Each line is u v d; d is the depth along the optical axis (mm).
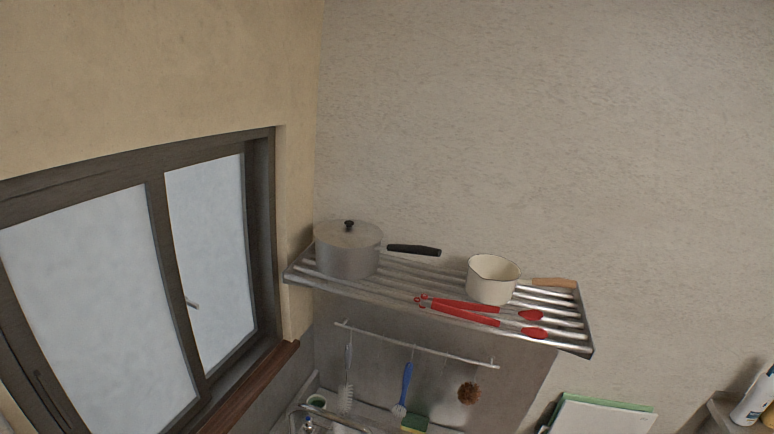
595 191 678
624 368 780
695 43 497
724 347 655
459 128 739
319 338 1104
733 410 622
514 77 662
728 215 573
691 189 594
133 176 428
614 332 761
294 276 737
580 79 615
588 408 809
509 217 766
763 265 563
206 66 463
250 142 723
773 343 594
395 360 1026
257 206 788
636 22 532
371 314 992
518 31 625
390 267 833
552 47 613
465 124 731
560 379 859
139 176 438
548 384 877
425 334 953
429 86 728
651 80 560
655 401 775
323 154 872
